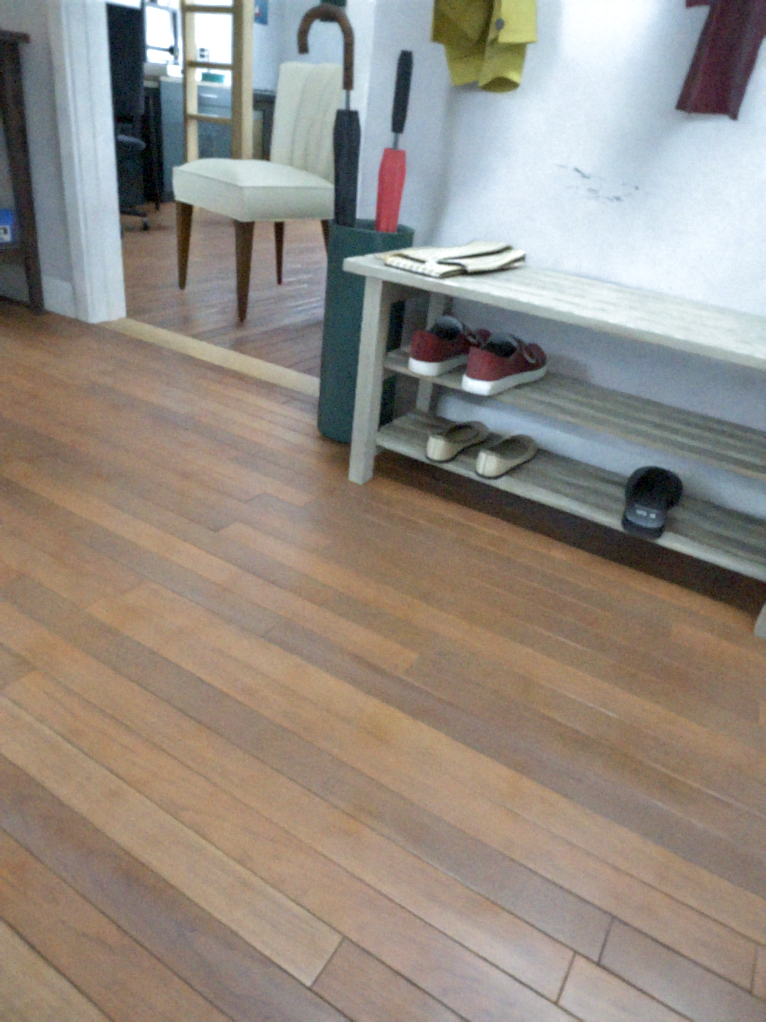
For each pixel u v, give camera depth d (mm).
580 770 879
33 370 1864
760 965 685
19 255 2171
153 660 968
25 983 602
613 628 1145
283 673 974
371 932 676
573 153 1356
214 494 1388
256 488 1427
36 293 2257
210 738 861
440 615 1127
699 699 1017
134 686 922
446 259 1286
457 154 1473
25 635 982
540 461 1476
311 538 1285
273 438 1647
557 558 1318
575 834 797
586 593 1226
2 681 903
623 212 1350
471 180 1478
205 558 1194
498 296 1172
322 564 1216
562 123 1346
